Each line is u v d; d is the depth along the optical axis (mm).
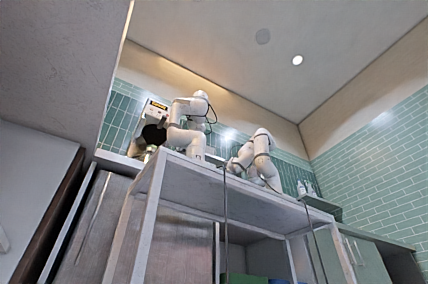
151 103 1477
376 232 2103
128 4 473
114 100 1922
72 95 655
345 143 2707
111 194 879
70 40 532
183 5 2296
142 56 2504
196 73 2892
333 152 2815
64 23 503
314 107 3309
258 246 1612
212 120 2494
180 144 958
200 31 2492
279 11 2332
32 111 703
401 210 1988
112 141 1684
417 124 2100
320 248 1304
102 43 537
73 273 685
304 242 1293
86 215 793
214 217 974
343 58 2722
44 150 742
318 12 2337
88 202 821
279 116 3433
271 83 2999
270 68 2831
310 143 3206
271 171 1124
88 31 516
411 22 2405
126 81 2143
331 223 991
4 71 596
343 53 2674
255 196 807
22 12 486
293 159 2914
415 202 1919
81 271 698
